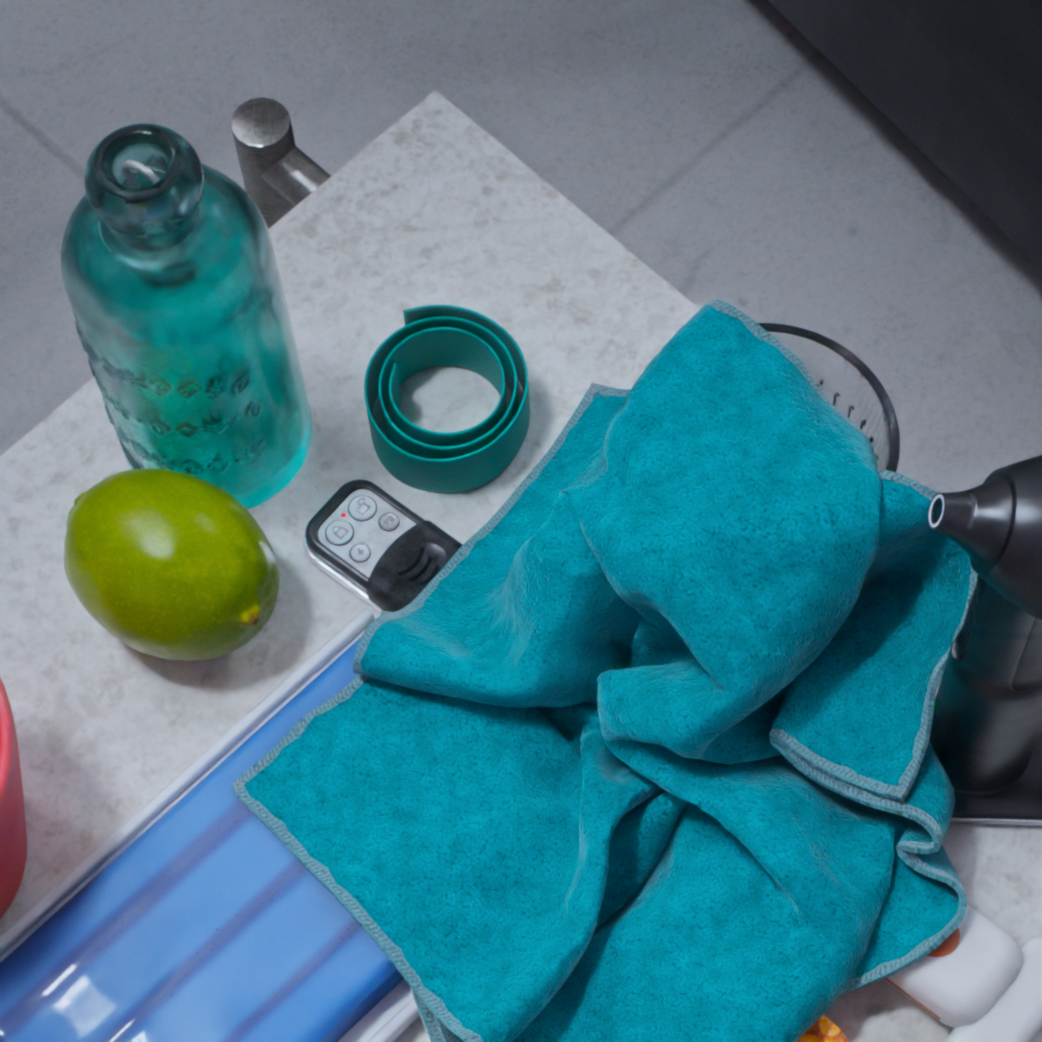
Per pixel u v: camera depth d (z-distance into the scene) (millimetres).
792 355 811
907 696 825
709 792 817
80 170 1913
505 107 1926
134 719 876
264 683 879
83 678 880
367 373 884
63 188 1908
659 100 1927
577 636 816
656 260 1888
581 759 850
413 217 930
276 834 831
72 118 1925
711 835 836
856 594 798
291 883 829
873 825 832
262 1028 815
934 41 1702
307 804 834
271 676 880
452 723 841
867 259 1888
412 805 830
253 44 1943
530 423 907
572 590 806
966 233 1894
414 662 827
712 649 785
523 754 841
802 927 819
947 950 823
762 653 790
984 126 1722
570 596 807
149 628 840
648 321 918
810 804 827
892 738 825
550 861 835
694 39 1942
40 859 862
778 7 1843
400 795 831
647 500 790
